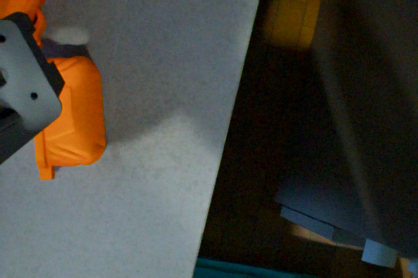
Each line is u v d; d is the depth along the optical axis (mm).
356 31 1104
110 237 536
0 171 531
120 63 539
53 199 534
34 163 533
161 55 541
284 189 1374
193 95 543
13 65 278
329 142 1109
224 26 545
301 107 1403
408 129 769
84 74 505
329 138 1116
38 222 532
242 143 1450
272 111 1456
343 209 943
